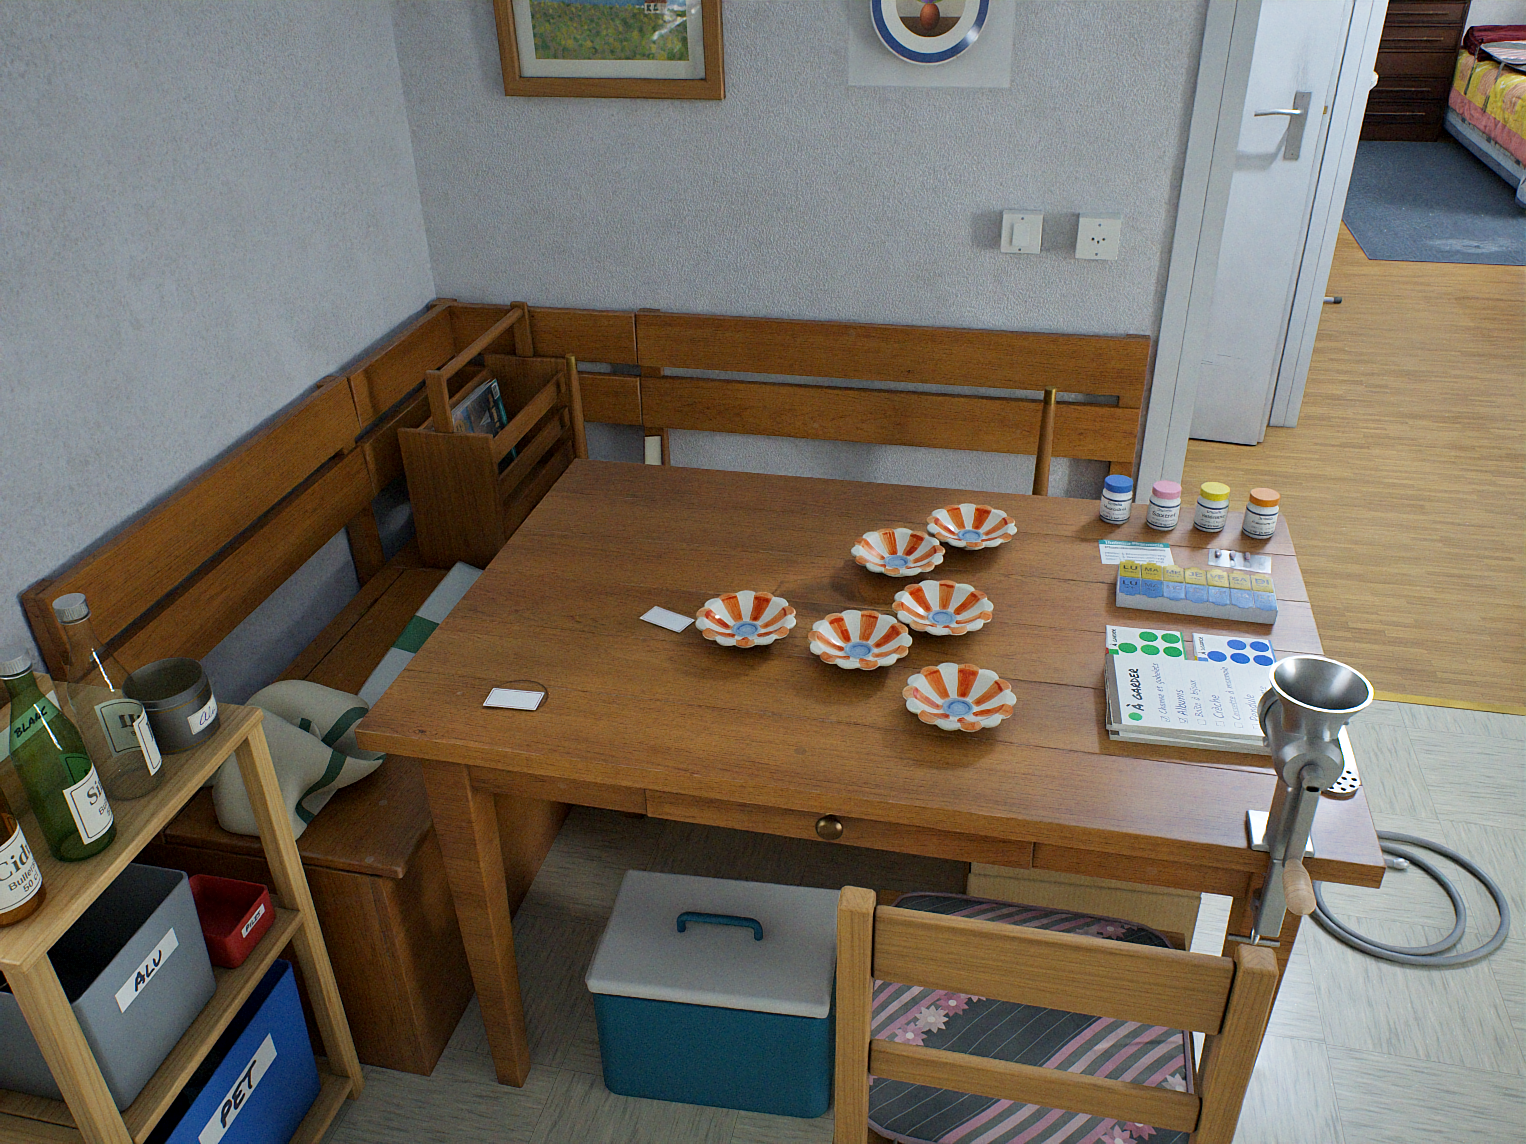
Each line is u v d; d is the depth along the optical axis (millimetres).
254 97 2014
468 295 2661
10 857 1239
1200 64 2111
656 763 1467
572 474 2149
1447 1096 1898
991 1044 1419
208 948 1620
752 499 2050
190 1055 1519
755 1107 1893
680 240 2491
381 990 1883
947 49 2182
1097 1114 1188
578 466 2176
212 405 1984
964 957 1122
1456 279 5292
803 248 2442
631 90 2337
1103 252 2271
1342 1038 1994
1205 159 2184
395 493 2589
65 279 1661
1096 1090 1172
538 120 2433
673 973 1817
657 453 2325
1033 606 1746
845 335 2462
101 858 1350
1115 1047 1416
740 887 1964
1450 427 3998
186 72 1853
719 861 2374
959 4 2145
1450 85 7406
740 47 2278
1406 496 3595
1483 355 4531
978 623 1651
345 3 2242
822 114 2305
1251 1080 1931
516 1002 1881
